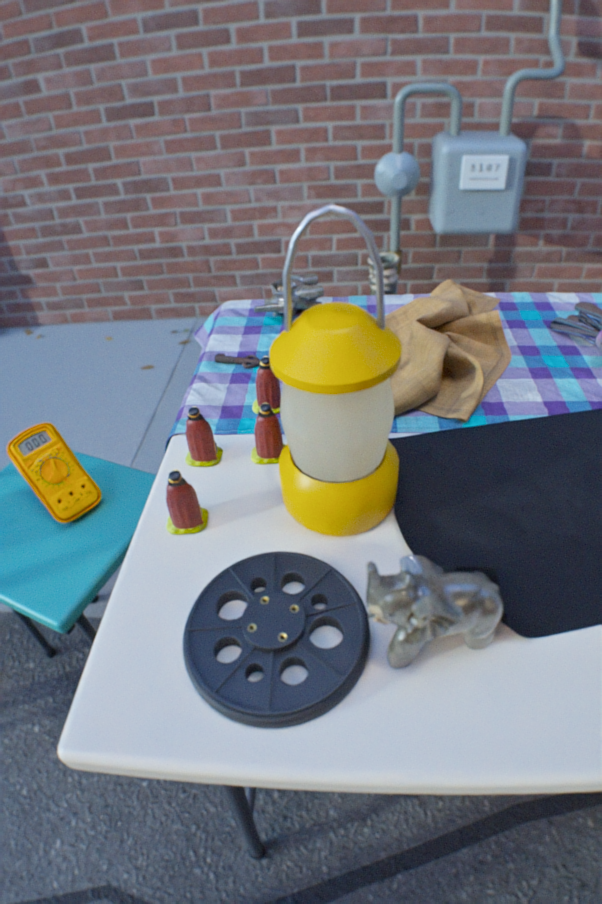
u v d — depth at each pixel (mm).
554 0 1383
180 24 1565
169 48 1617
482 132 1613
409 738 295
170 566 398
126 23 1564
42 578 744
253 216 2000
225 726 307
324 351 315
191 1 1516
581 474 436
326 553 397
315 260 2103
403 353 580
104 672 337
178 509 403
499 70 1594
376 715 306
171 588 383
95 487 832
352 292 2186
